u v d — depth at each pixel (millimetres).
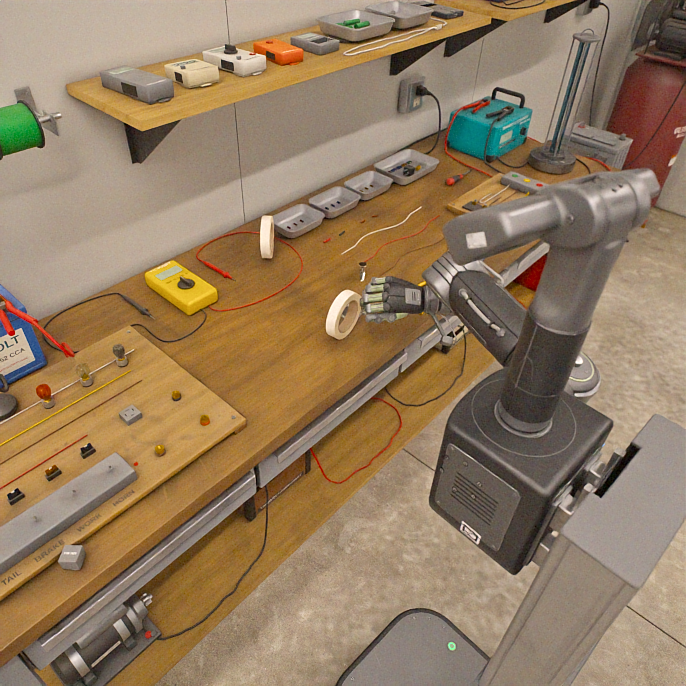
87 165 1272
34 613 857
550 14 2490
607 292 3060
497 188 1899
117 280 1475
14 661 913
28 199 1211
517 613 708
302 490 1847
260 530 1738
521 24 2381
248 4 1384
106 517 952
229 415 1125
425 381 2233
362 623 1742
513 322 864
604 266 532
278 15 1463
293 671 1636
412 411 2116
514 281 2919
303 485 1862
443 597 1810
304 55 1360
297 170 1785
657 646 1725
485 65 2321
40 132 1043
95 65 1185
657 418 700
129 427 1093
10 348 1157
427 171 1964
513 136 2123
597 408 2435
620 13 3101
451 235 547
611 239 515
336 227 1711
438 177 1983
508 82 2530
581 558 579
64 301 1389
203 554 1674
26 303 1317
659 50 2878
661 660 1696
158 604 1563
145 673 1436
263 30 1451
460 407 717
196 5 1287
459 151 2150
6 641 827
